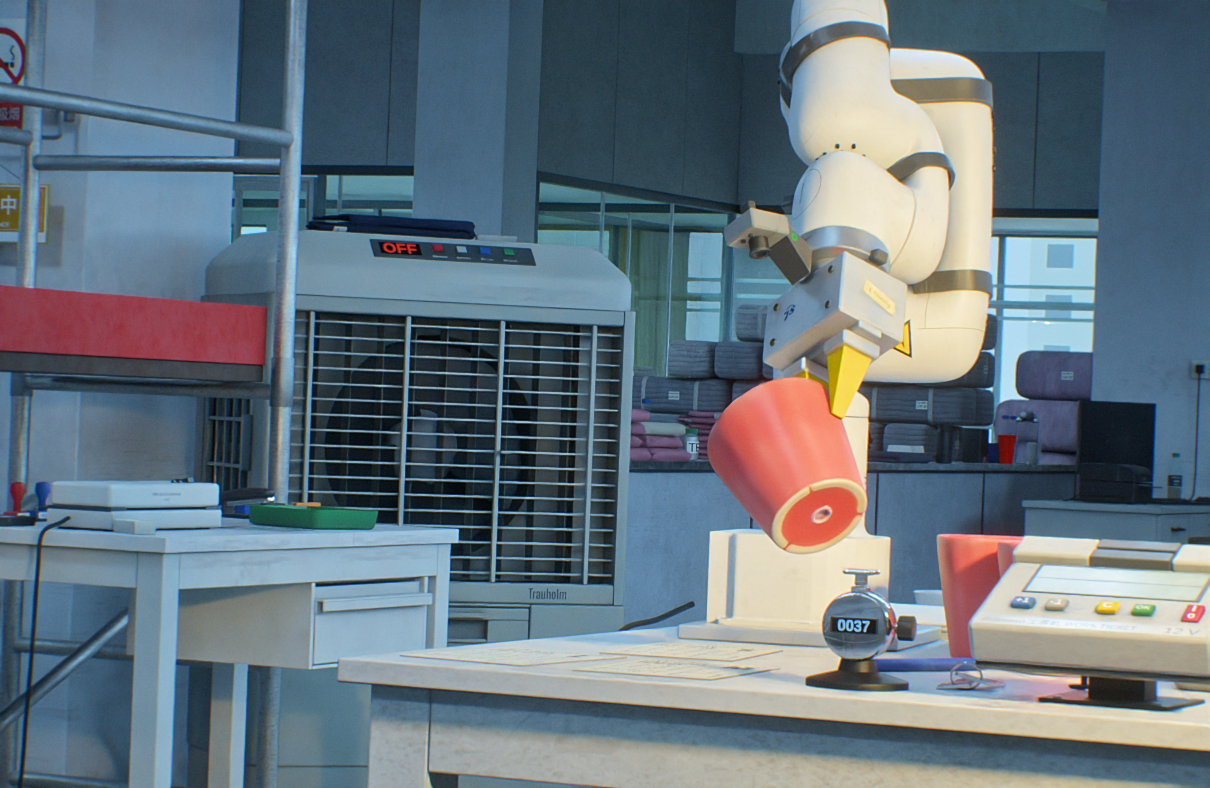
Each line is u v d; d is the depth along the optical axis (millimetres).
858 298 2671
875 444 21933
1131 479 15367
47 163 7486
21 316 6457
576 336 7980
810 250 2718
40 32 7508
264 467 7588
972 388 22124
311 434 7707
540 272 7837
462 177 24379
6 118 7864
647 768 2463
